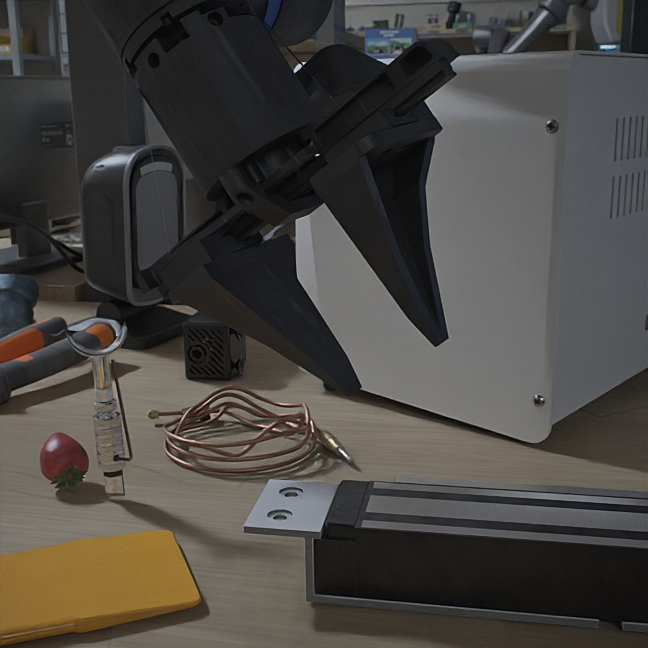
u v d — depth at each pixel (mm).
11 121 953
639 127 519
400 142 329
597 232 496
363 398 582
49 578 355
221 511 426
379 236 326
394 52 1823
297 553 386
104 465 431
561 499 357
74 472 446
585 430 521
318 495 369
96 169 683
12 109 953
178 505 433
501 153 474
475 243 494
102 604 337
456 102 485
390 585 339
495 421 509
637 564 319
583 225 481
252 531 344
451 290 510
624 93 496
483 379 508
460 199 495
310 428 502
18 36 4219
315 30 433
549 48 4128
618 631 327
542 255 470
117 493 439
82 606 336
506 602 332
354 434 520
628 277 540
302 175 356
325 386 598
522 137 464
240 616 340
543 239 468
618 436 512
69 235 1195
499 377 501
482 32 3558
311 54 1101
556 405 489
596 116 474
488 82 471
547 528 333
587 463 475
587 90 461
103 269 695
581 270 488
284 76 352
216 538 400
